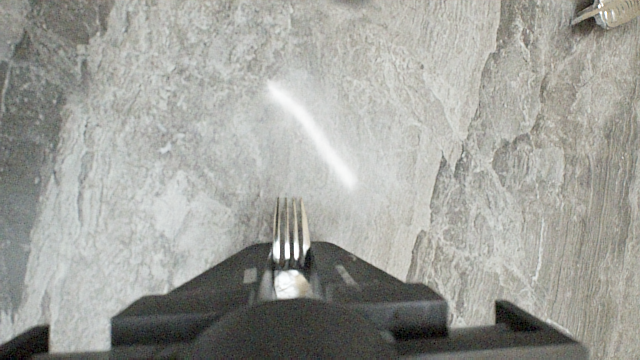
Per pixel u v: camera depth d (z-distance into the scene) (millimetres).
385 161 164
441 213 173
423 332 63
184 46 138
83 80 128
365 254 162
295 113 151
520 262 188
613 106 205
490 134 181
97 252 131
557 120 193
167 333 57
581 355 55
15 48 122
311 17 152
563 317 198
